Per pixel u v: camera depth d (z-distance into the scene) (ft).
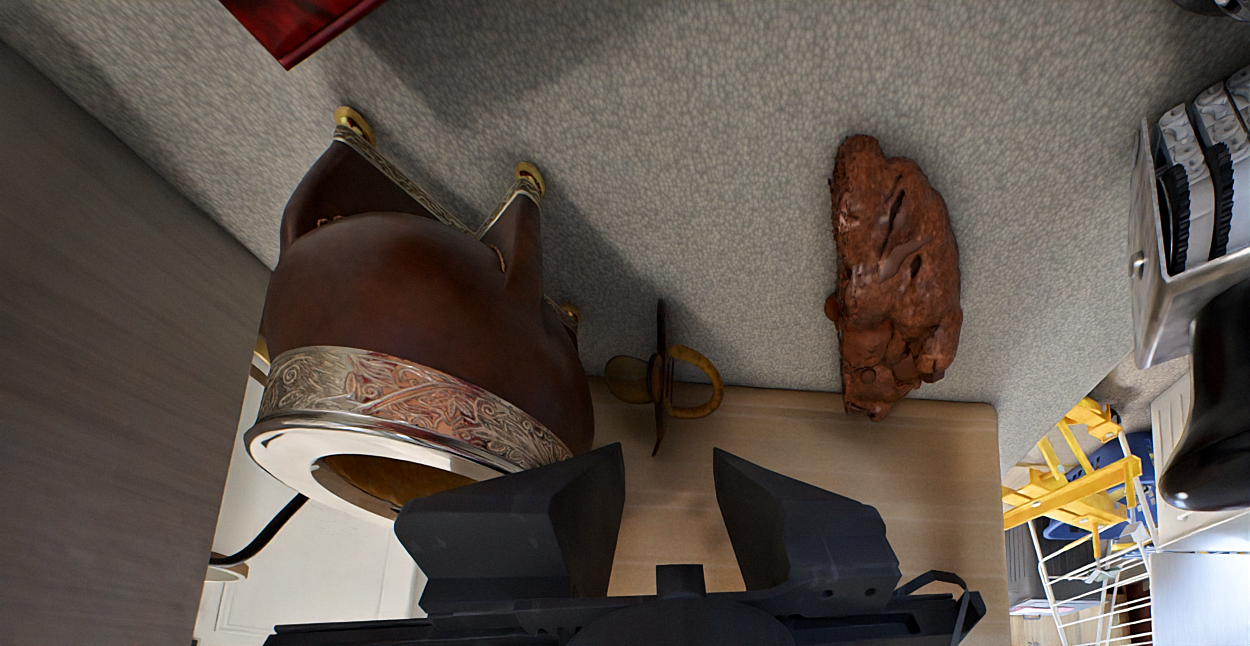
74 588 0.404
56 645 0.394
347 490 0.426
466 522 0.259
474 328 0.362
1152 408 4.722
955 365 0.685
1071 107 0.386
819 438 0.733
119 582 0.431
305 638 0.276
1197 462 0.325
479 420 0.365
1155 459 4.655
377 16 0.340
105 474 0.421
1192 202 0.343
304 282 0.325
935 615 0.392
